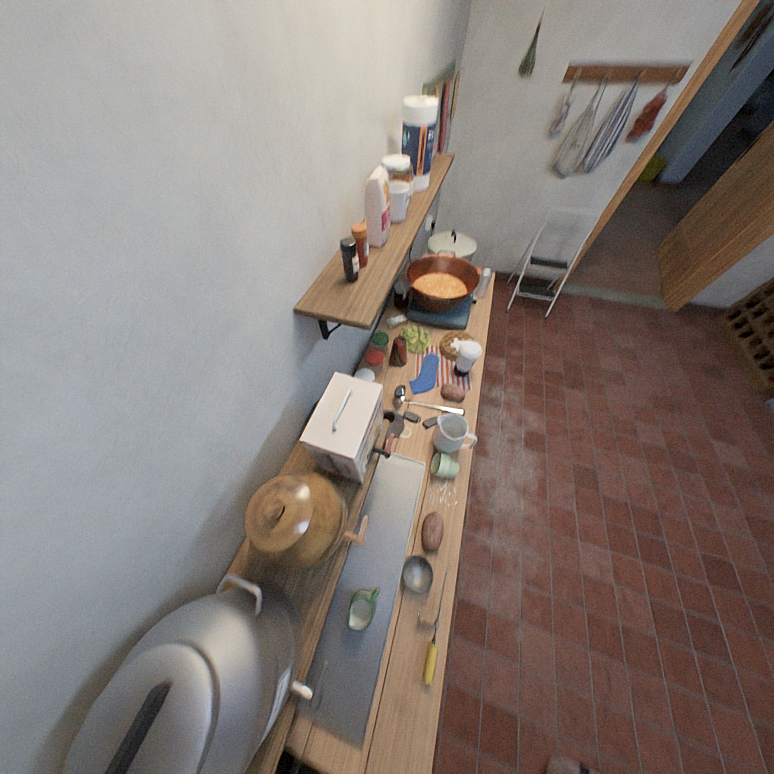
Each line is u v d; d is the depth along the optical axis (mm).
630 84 1625
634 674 1199
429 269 1357
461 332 1246
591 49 1570
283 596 536
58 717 330
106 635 364
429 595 722
